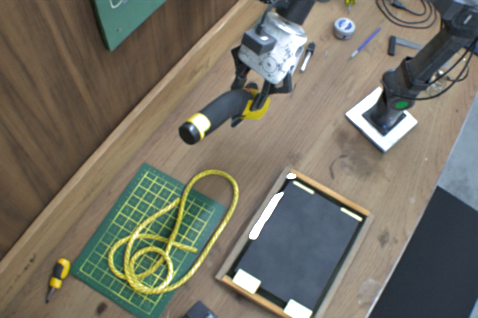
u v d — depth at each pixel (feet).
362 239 3.177
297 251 3.093
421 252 6.149
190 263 3.119
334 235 3.150
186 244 3.177
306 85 3.817
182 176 3.418
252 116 2.889
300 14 2.456
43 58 2.128
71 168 2.919
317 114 3.694
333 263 3.061
